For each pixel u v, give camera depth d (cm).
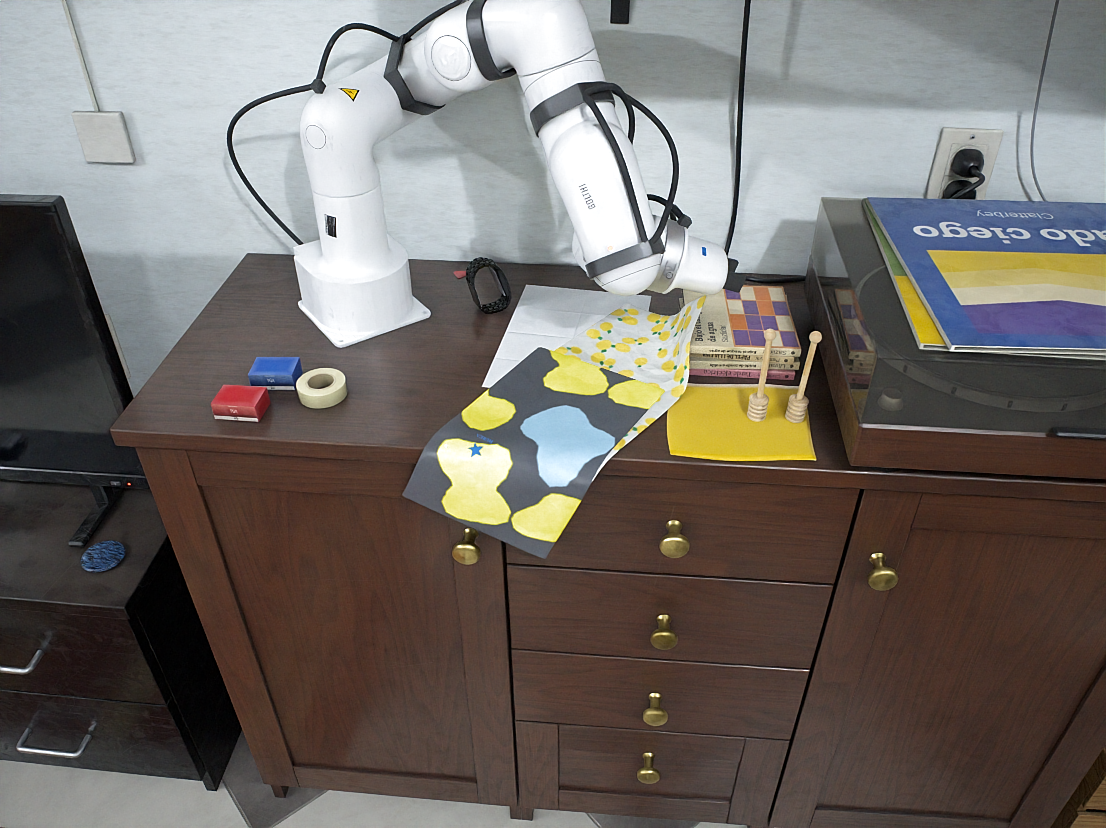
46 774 148.5
